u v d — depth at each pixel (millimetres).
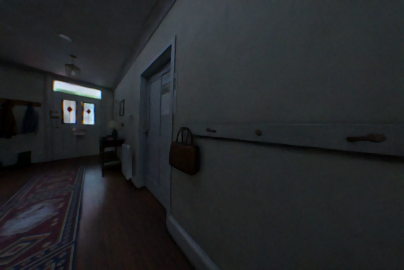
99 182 1638
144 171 1594
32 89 2190
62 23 1170
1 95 1911
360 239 263
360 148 257
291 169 364
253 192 450
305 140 328
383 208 242
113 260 690
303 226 341
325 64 309
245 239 471
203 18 657
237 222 498
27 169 1935
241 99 488
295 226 354
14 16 1080
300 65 348
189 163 579
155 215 1076
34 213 999
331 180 301
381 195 244
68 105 2645
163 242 822
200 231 667
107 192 1404
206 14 640
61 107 2546
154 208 1169
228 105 535
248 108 467
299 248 346
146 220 1012
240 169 490
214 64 597
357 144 260
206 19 640
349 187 278
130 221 991
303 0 340
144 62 1399
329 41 303
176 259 716
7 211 996
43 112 2326
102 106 3194
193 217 713
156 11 1022
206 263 605
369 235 254
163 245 800
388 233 236
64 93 2567
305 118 340
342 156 287
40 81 2268
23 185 1432
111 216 1034
